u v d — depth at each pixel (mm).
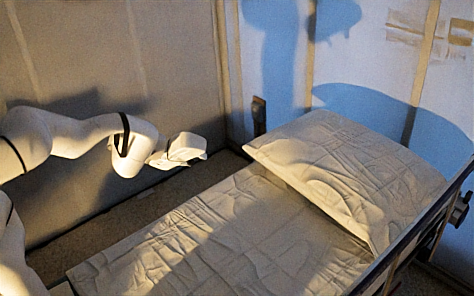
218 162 2750
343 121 1453
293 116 2202
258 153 1430
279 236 1195
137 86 2185
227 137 2881
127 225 2287
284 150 1361
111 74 2041
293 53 1980
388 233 1111
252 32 2156
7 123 653
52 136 713
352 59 1704
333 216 1187
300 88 2055
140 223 2296
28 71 1731
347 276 1050
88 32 1850
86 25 1827
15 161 627
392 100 1630
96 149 2183
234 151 2833
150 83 2235
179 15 2159
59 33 1754
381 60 1585
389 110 1665
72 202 2222
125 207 2419
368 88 1705
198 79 2466
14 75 1695
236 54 2359
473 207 1523
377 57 1595
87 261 1146
